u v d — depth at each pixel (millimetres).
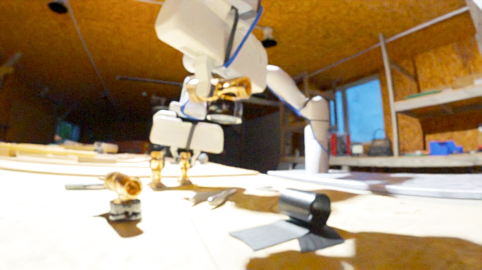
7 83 2698
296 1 1804
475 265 73
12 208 166
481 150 1288
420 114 2416
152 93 4896
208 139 539
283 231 202
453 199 281
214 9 221
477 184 283
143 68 3389
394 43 2329
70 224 174
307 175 745
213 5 217
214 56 231
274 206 315
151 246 158
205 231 205
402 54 2578
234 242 179
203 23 208
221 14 231
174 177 648
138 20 2058
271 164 5934
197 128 538
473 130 1768
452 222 158
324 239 176
